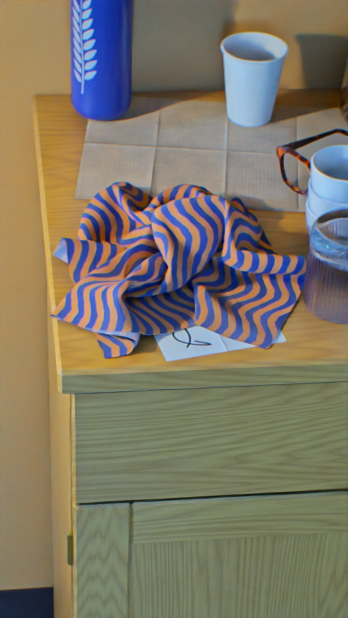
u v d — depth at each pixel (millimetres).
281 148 1683
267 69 1745
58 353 1462
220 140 1776
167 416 1503
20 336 2102
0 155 1907
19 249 2005
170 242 1529
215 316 1500
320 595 1719
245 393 1496
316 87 1898
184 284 1540
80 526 1591
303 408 1518
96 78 1747
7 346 2110
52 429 2081
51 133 1779
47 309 2038
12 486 2289
